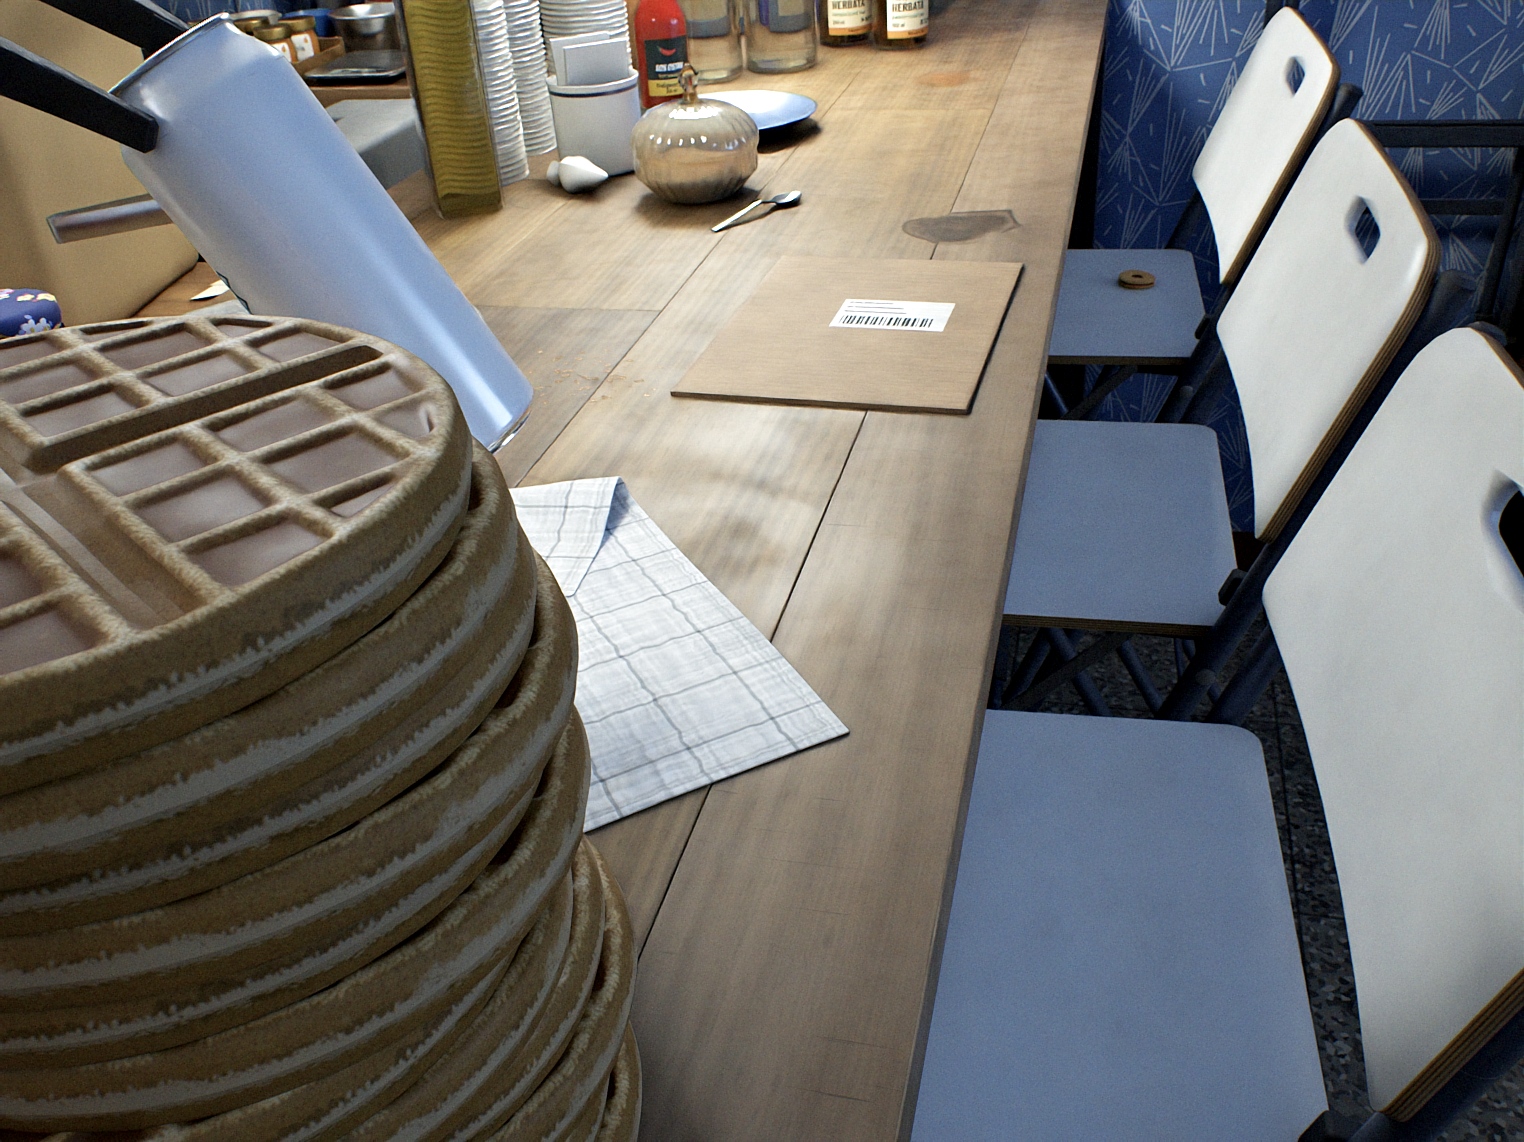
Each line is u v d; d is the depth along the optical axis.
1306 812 1.918
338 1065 0.278
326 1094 0.279
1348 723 0.734
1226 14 1.968
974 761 0.558
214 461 0.272
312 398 0.295
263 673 0.228
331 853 0.255
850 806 0.506
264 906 0.249
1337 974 1.672
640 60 1.452
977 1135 0.666
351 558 0.238
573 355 0.901
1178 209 2.123
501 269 1.061
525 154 1.287
